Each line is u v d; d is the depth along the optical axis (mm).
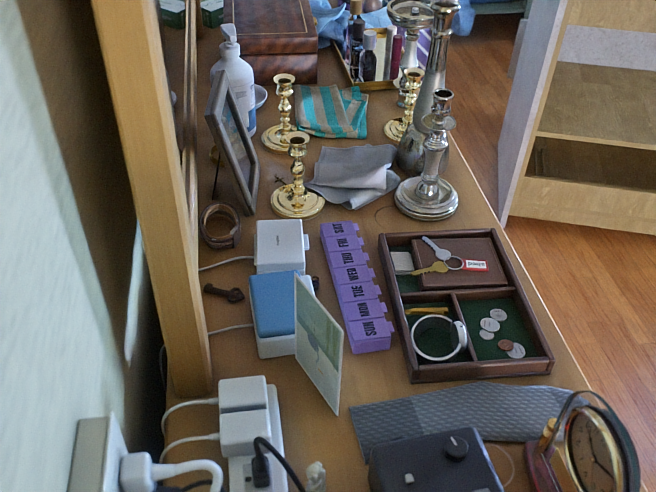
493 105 2878
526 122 1974
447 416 702
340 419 706
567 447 595
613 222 2132
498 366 736
